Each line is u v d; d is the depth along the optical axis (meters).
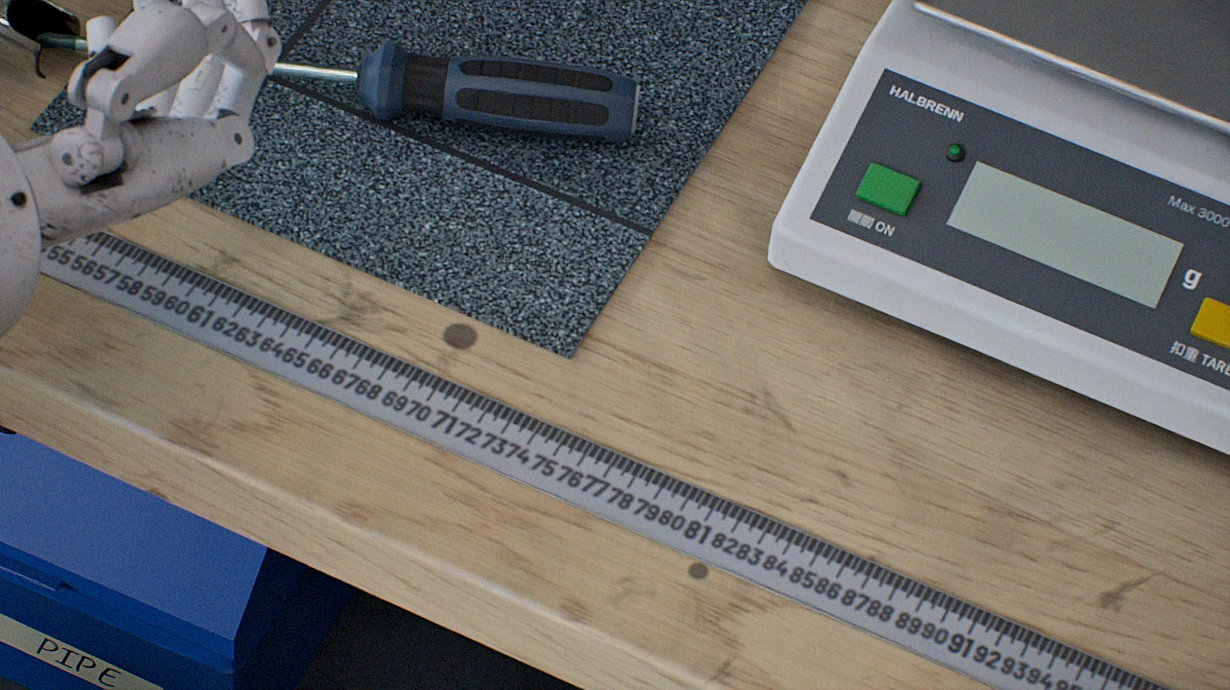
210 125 1.074
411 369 1.190
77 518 1.775
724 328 1.217
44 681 1.872
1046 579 1.153
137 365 1.183
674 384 1.197
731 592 1.139
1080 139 1.216
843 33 1.323
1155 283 1.190
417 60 1.256
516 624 1.140
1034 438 1.195
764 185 1.265
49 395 1.174
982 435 1.193
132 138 1.029
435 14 1.309
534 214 1.243
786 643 1.127
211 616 1.757
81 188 1.030
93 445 1.184
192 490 1.174
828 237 1.207
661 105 1.286
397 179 1.249
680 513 1.158
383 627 1.940
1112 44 1.223
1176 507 1.179
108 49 1.023
